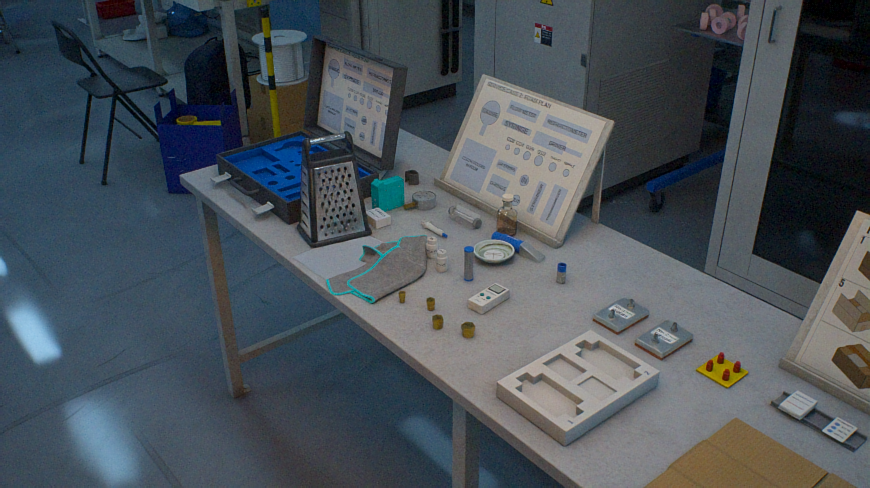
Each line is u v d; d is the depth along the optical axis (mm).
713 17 3393
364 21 4669
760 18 2668
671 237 3636
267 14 3646
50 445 2497
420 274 1829
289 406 2661
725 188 2989
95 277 3359
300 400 2687
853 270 1494
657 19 3605
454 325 1677
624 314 1676
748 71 2764
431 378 1555
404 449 2487
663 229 3702
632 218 3796
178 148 3923
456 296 1771
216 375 2800
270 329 3037
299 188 2128
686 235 3652
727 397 1474
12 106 5182
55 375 2797
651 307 1730
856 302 1481
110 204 3946
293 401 2682
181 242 3614
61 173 4267
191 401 2681
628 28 3499
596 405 1408
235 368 2651
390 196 2109
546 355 1532
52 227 3742
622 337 1637
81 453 2468
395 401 2682
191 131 3875
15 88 5496
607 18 3386
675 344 1586
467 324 1638
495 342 1625
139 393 2716
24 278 3353
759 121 2792
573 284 1811
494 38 3801
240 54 4440
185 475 2391
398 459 2450
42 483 2358
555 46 3516
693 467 1313
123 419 2603
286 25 4353
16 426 2571
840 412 1435
